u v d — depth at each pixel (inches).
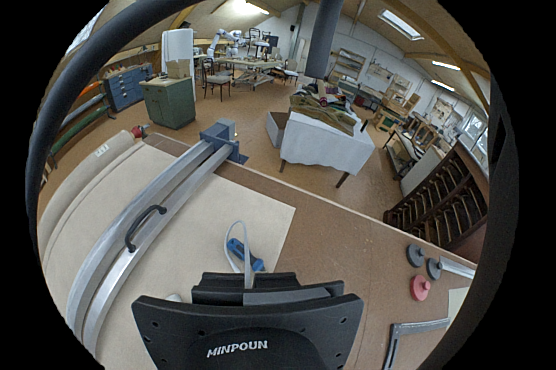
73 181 13.26
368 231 17.87
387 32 108.59
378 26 108.13
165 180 15.63
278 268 13.51
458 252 21.18
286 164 78.53
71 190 12.90
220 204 16.82
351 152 55.07
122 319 7.00
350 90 122.57
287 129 54.11
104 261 8.64
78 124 54.81
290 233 16.10
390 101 135.71
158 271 10.95
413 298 12.21
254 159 76.70
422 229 40.88
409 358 6.88
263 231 15.69
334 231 17.14
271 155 81.21
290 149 60.18
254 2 100.61
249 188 19.10
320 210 18.80
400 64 146.24
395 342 8.72
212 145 20.89
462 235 20.06
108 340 4.68
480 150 67.07
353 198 71.35
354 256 15.38
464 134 90.67
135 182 16.21
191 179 15.20
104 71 72.46
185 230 14.05
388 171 95.83
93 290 6.89
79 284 5.90
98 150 17.49
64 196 11.55
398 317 10.82
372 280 13.69
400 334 9.14
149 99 70.20
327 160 60.18
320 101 59.60
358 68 169.46
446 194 39.98
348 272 14.09
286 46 191.41
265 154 80.88
